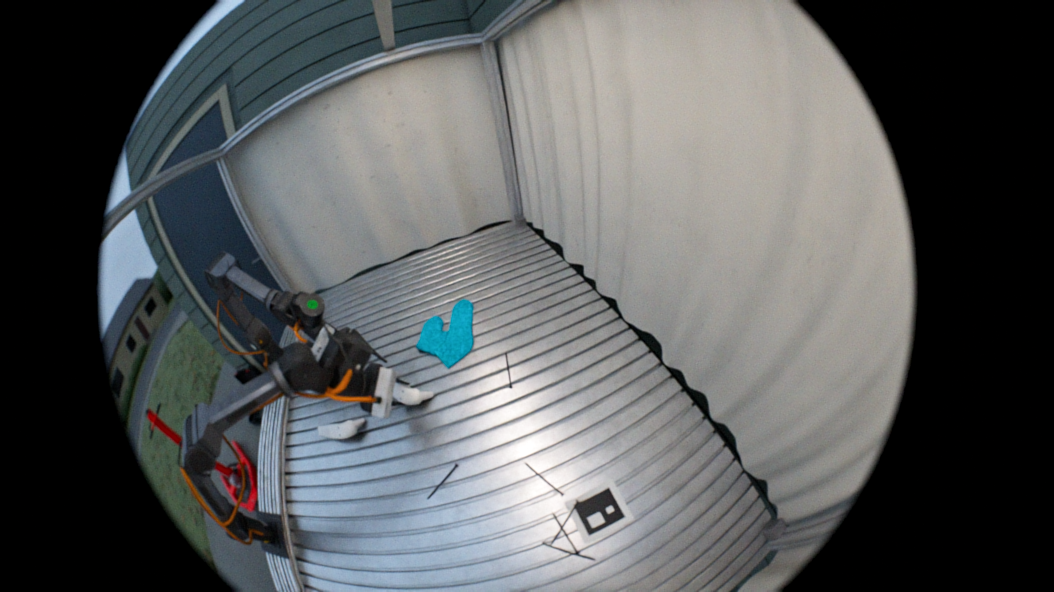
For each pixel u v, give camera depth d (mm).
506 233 1035
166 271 569
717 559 135
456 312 724
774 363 223
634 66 269
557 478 368
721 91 173
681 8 125
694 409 398
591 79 391
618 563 213
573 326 630
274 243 760
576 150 572
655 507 282
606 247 598
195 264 757
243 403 195
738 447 293
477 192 1014
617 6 201
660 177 361
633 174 409
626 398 461
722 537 170
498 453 423
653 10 164
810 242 143
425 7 644
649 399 446
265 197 641
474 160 922
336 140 662
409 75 620
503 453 421
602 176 497
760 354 252
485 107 790
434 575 228
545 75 503
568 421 451
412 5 612
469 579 225
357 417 506
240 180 543
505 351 607
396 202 904
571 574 220
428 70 637
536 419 467
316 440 449
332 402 538
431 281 868
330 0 388
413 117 725
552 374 539
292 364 265
